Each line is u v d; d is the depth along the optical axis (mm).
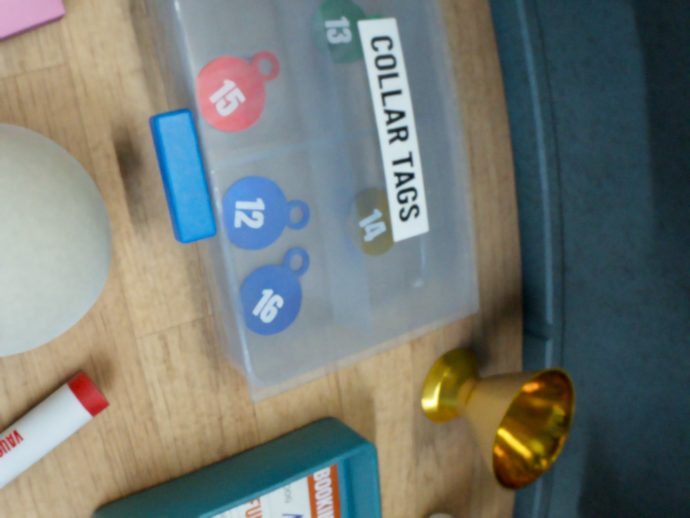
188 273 249
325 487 284
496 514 353
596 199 250
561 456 314
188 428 266
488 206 291
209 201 206
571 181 262
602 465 281
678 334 218
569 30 231
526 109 277
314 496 283
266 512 277
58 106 219
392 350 290
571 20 227
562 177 268
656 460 241
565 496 315
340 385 285
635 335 245
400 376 296
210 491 252
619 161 229
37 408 233
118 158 231
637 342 244
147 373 254
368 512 275
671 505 233
